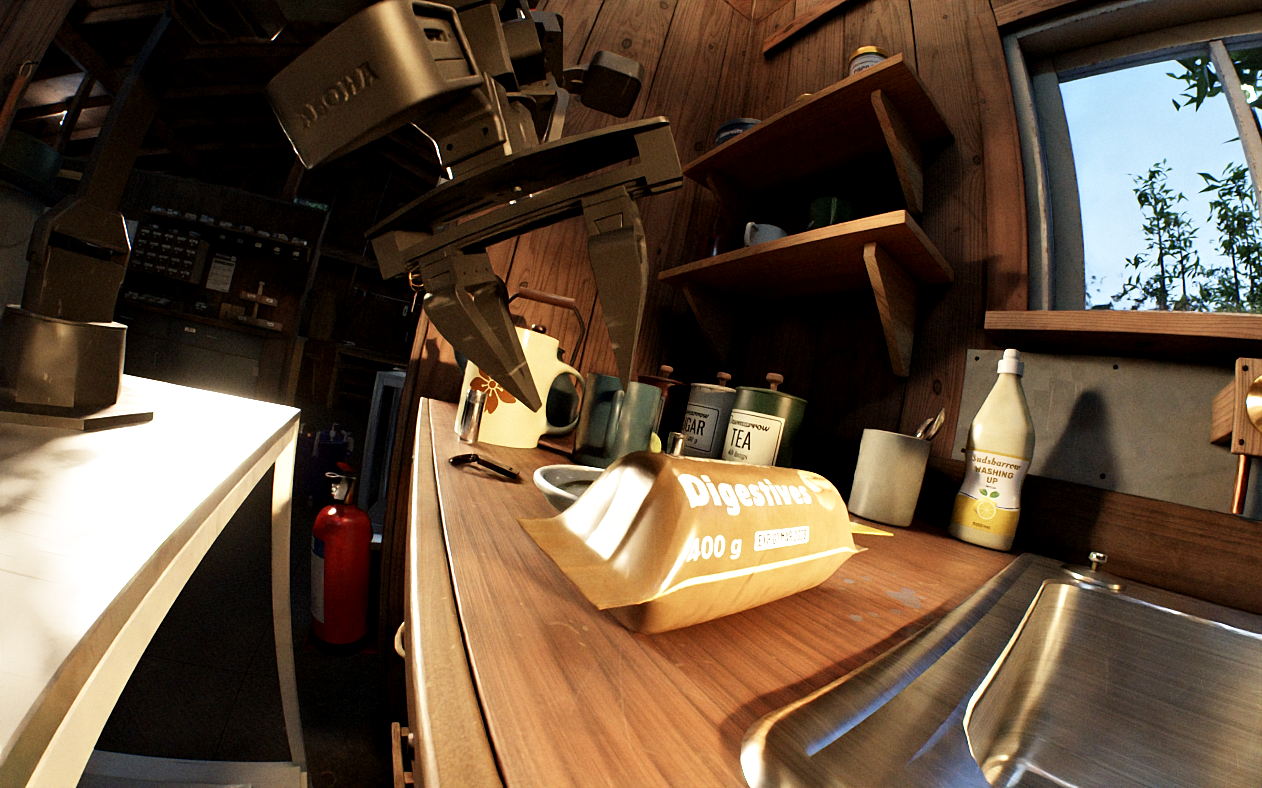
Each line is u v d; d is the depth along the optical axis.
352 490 0.700
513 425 0.405
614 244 0.151
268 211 2.309
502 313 0.202
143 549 0.106
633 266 0.156
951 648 0.123
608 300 0.167
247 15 0.204
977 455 0.362
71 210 0.140
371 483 2.515
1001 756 0.209
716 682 0.099
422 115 0.111
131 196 1.630
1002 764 0.203
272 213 2.329
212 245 2.104
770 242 0.597
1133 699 0.149
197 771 0.327
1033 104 0.397
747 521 0.120
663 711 0.084
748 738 0.076
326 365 4.884
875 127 0.557
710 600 0.111
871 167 0.645
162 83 0.182
